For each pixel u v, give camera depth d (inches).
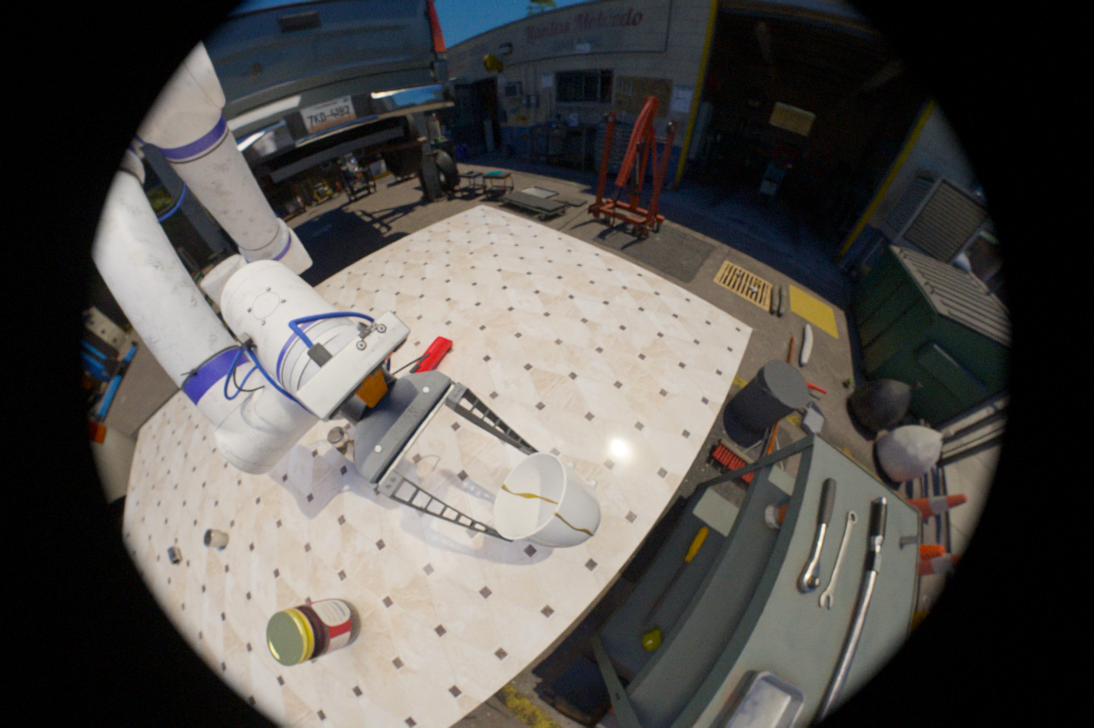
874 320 55.60
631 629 24.01
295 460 15.51
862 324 62.30
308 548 11.52
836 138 158.46
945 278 34.28
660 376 20.70
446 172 134.73
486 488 15.42
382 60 34.64
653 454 16.60
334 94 33.70
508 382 20.64
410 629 9.44
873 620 6.43
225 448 7.06
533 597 11.20
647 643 21.32
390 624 9.45
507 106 190.11
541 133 170.13
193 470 12.89
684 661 12.45
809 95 149.83
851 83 106.41
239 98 20.03
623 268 30.81
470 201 137.39
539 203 117.66
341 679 6.53
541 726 17.52
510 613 10.57
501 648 9.21
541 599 11.12
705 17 66.33
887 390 37.83
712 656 12.25
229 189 10.47
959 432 25.06
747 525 19.70
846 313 75.30
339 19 22.46
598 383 20.45
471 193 137.27
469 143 233.21
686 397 19.34
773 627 8.85
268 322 6.36
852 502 12.87
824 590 9.36
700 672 11.49
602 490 15.25
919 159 41.46
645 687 11.39
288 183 55.42
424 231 39.82
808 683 5.49
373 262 34.25
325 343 7.05
